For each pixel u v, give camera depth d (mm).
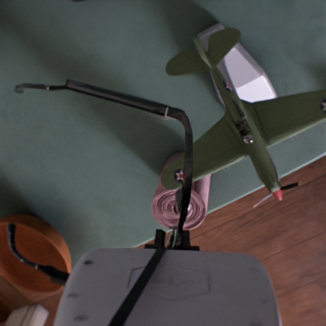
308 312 1576
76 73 399
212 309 155
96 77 399
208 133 311
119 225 491
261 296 169
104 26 370
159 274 189
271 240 1405
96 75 397
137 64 385
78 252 527
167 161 423
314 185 1266
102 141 435
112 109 414
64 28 376
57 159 456
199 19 354
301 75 364
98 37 377
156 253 208
